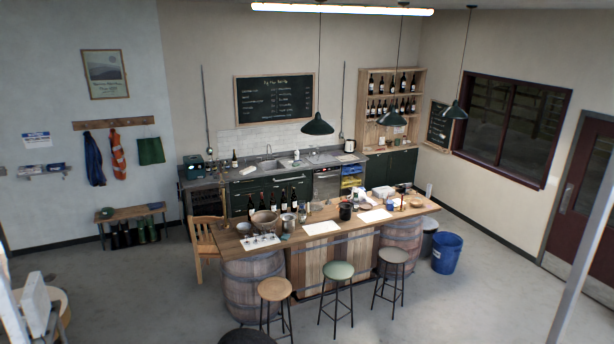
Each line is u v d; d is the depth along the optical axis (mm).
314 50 5792
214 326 4006
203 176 5298
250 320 3965
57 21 4338
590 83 4201
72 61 4537
